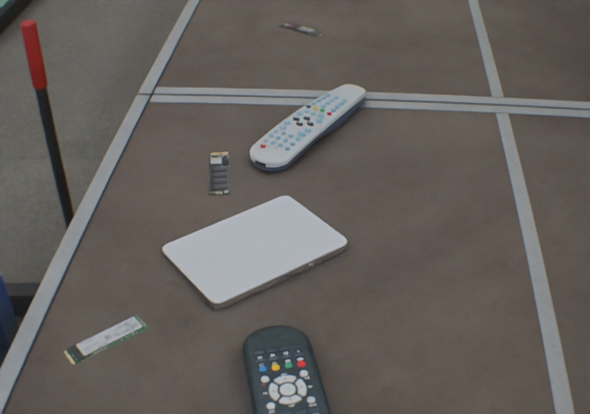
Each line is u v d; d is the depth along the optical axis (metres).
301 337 0.701
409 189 0.916
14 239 2.122
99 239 0.851
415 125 1.030
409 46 1.223
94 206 0.898
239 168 0.956
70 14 3.395
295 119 0.995
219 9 1.356
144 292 0.783
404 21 1.302
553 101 1.078
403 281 0.789
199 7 1.366
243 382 0.687
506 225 0.858
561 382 0.675
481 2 1.371
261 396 0.647
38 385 0.684
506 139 0.999
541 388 0.671
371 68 1.163
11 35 3.241
